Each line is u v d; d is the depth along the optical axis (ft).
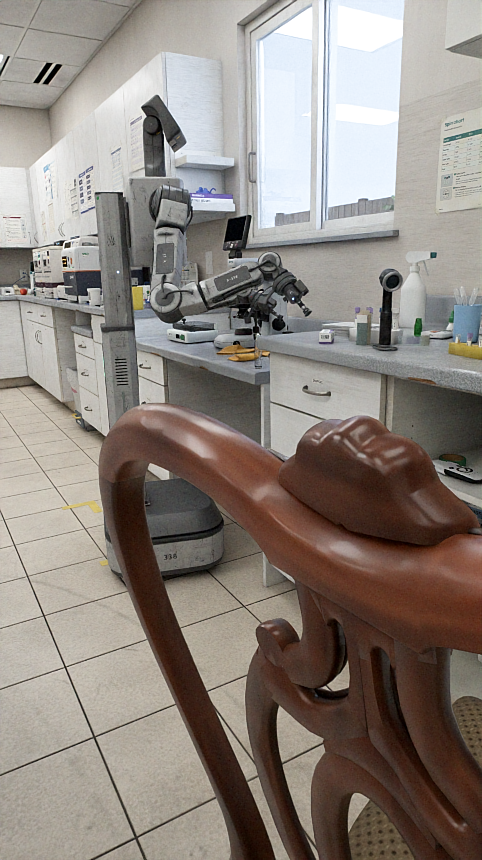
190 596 6.579
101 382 11.414
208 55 9.786
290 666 0.945
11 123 18.879
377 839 2.089
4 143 18.910
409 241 6.567
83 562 7.417
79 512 8.973
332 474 0.668
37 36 13.335
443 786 0.718
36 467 11.124
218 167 9.595
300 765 4.306
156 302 5.327
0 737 4.637
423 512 0.597
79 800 4.065
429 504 0.601
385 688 0.777
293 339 5.398
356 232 7.510
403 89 6.314
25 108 18.978
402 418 4.575
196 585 6.807
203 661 5.479
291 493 0.770
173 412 0.978
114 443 1.147
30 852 3.707
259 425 9.477
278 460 0.821
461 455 4.944
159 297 5.324
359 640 0.754
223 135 9.757
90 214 13.457
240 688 5.114
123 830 3.838
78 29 13.011
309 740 4.532
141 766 4.333
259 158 9.301
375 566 0.638
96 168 12.566
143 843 3.748
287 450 5.796
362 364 4.427
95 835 3.809
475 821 0.690
